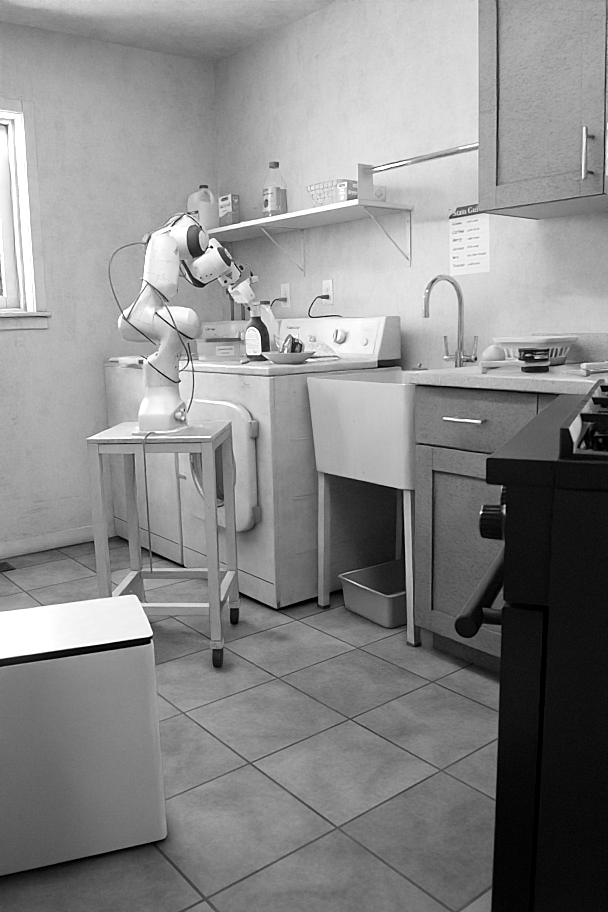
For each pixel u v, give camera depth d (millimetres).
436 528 2332
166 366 2392
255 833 1606
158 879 1470
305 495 2859
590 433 1042
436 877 1459
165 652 2529
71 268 3645
